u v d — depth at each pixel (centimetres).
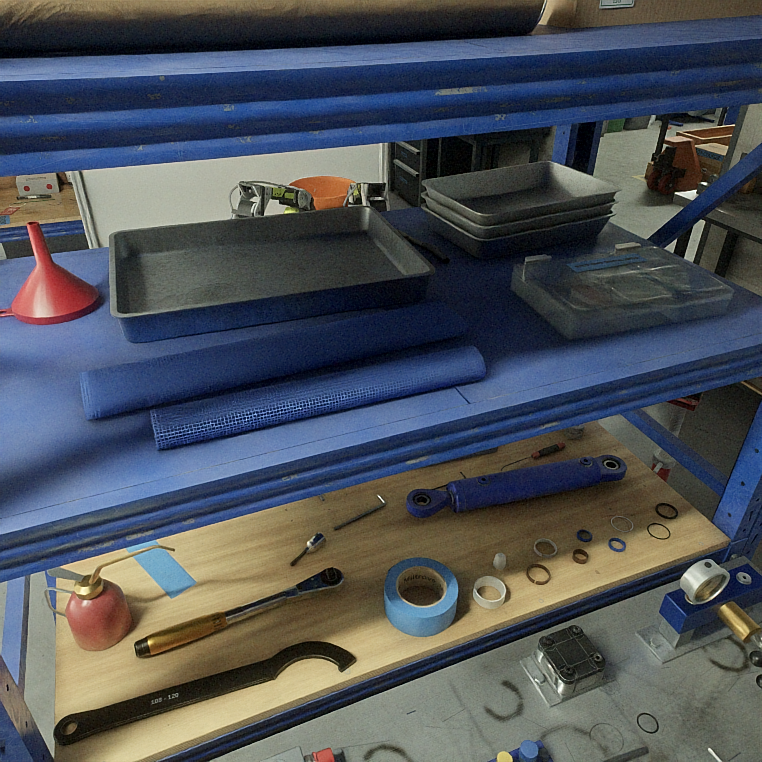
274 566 114.0
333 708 99.3
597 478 128.0
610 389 84.9
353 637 102.5
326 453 71.5
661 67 62.5
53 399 79.3
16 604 99.9
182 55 54.7
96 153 47.9
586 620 110.1
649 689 100.2
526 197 129.9
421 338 91.8
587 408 84.6
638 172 634.6
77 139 47.1
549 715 96.7
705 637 107.1
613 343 91.4
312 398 74.8
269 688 95.5
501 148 514.1
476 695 99.0
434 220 123.8
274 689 95.4
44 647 204.5
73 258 114.6
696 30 70.9
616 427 298.8
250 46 59.9
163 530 68.5
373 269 111.0
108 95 46.3
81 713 91.7
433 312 93.4
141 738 89.7
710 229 348.9
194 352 83.9
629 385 85.9
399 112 54.8
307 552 115.5
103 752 88.2
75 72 46.9
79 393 80.4
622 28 73.2
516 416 80.7
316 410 75.4
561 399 81.8
